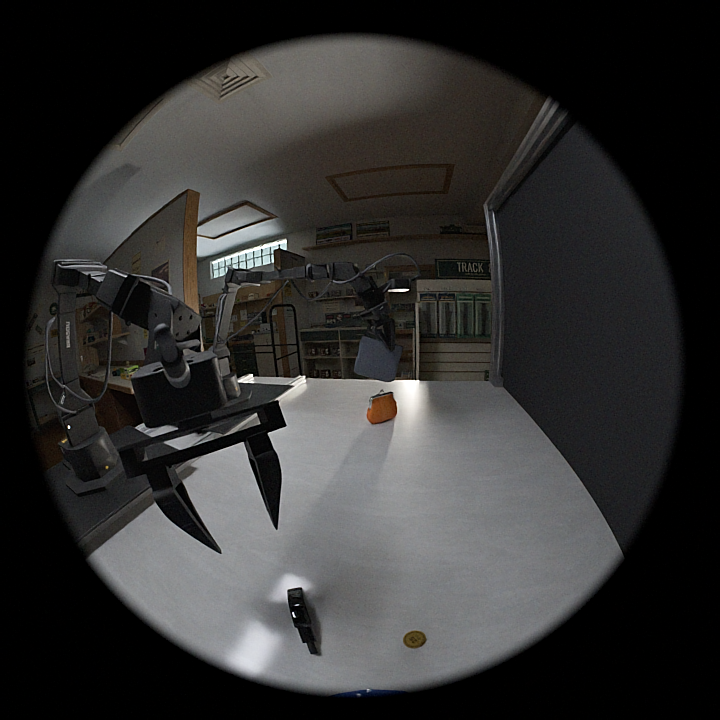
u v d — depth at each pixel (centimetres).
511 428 50.7
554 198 30.2
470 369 169.9
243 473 41.6
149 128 54.8
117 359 168.7
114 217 134.2
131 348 153.2
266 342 374.3
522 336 61.2
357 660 9.9
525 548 19.7
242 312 427.8
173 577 16.0
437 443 49.7
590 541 14.9
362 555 24.4
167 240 115.2
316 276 54.0
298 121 105.5
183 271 115.5
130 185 103.0
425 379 180.9
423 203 268.2
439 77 57.9
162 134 68.3
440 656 9.0
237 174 160.9
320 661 9.6
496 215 67.2
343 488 38.1
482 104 73.1
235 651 8.8
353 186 222.4
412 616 14.9
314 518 31.2
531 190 38.5
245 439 18.0
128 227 172.0
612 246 18.1
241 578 19.3
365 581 20.4
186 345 15.4
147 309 16.0
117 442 40.1
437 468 41.2
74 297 20.3
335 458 47.3
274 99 77.1
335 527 29.5
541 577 14.3
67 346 20.8
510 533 23.1
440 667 7.6
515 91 47.8
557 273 37.7
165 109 46.8
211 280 434.4
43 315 150.6
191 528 12.8
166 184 132.0
